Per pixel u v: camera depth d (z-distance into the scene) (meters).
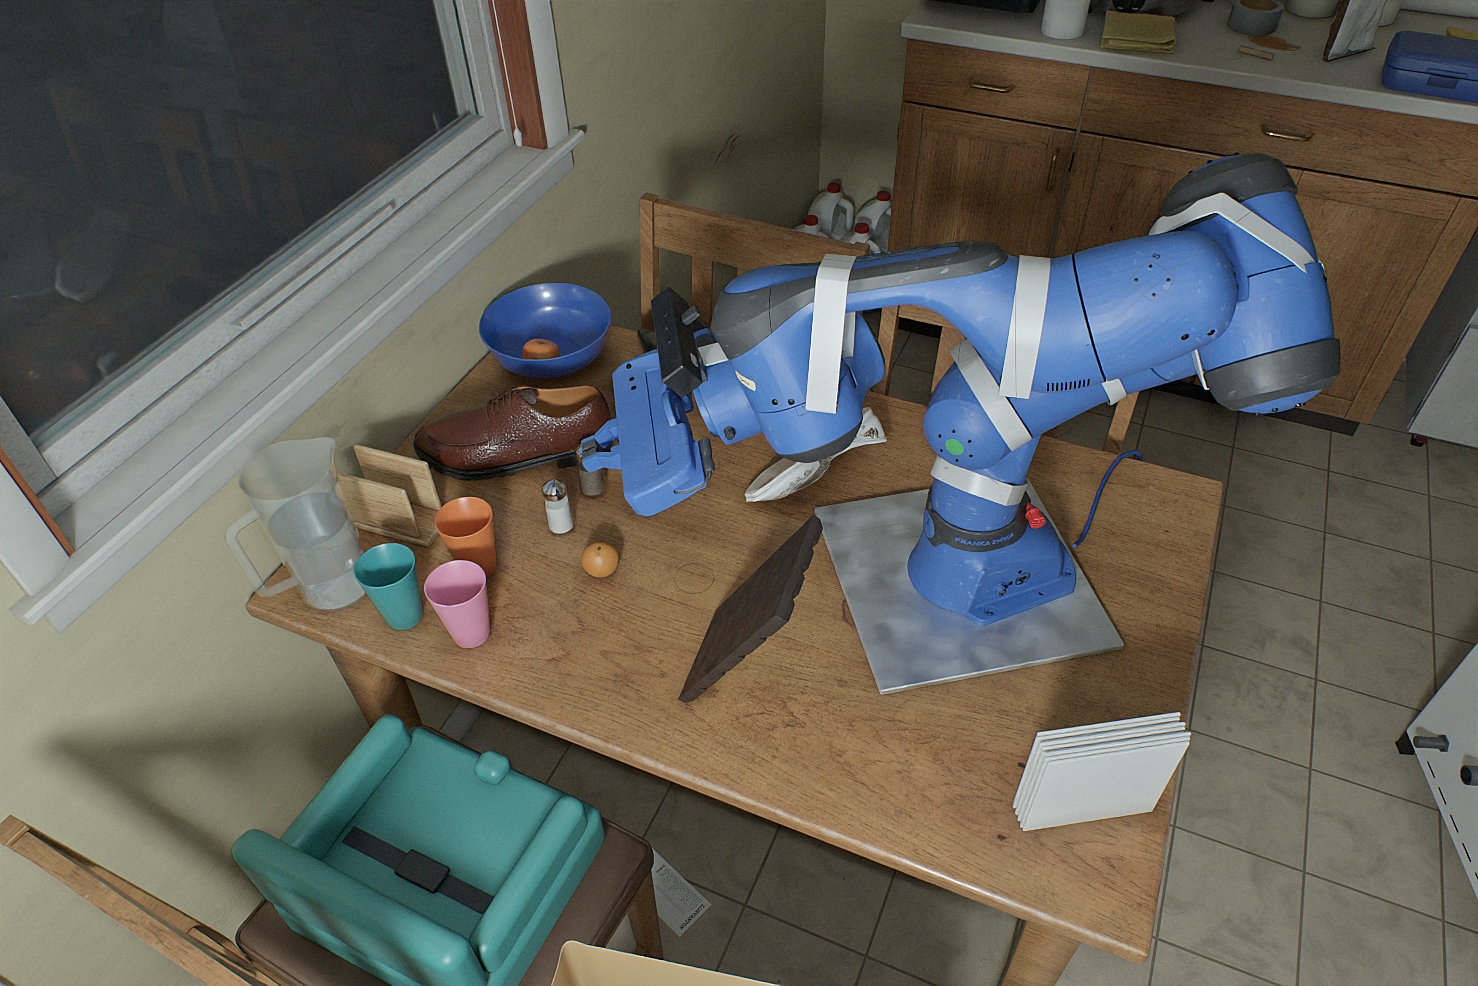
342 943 1.285
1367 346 2.463
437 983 1.173
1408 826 1.955
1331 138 2.189
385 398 1.604
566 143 1.836
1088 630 1.343
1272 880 1.886
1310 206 2.304
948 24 2.355
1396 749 2.069
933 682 1.295
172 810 1.426
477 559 1.391
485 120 1.755
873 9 2.879
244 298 1.384
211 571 1.370
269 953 1.362
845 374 0.938
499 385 1.729
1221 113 2.243
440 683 1.320
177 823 1.442
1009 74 2.368
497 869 1.339
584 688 1.306
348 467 1.568
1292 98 2.168
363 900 1.169
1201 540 1.463
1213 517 1.494
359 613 1.396
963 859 1.141
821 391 0.906
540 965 1.346
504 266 1.804
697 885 1.897
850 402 0.938
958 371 1.118
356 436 1.565
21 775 1.187
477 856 1.351
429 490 1.482
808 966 1.793
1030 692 1.291
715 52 2.346
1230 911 1.848
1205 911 1.849
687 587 1.418
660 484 0.997
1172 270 0.791
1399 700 2.148
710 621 1.377
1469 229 2.199
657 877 1.908
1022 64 2.342
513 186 1.732
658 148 2.218
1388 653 2.231
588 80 1.888
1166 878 1.892
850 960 1.799
